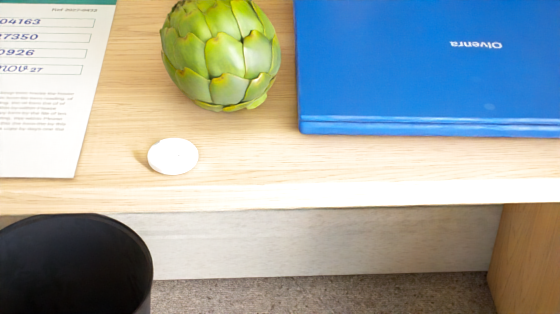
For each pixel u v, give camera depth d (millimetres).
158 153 745
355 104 777
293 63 864
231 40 738
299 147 768
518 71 820
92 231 1375
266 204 742
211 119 795
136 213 1575
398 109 773
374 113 768
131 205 734
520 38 863
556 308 1319
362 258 1650
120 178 733
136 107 806
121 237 1354
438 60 831
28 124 782
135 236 1332
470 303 1626
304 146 769
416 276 1673
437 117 766
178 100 815
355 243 1626
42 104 805
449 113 770
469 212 1607
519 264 1478
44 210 732
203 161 751
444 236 1627
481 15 894
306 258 1642
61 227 1372
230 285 1647
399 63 826
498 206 1608
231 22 740
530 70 822
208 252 1619
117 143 767
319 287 1648
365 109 772
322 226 1598
